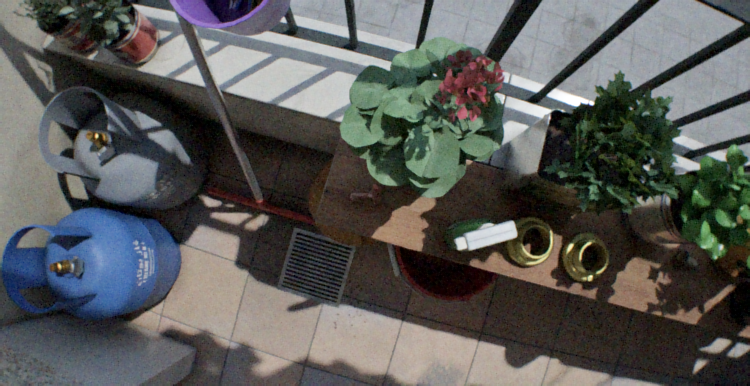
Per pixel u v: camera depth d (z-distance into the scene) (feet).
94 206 4.164
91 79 3.581
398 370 4.418
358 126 1.981
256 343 4.439
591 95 15.442
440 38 2.066
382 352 4.435
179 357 3.996
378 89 1.986
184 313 4.464
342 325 4.459
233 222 4.550
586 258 2.728
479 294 4.487
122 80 3.631
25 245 3.251
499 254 2.731
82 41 2.702
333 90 2.822
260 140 4.622
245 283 4.499
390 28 15.644
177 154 3.601
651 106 1.904
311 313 4.470
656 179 1.786
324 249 4.519
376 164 2.061
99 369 3.125
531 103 2.621
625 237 2.739
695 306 2.695
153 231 3.910
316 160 4.607
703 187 1.964
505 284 4.495
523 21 1.757
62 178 3.558
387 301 4.481
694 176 2.103
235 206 4.565
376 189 2.674
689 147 2.794
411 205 2.758
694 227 2.011
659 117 1.775
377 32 15.629
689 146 2.795
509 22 1.802
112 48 2.515
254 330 4.451
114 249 3.286
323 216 2.751
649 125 1.796
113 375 3.126
